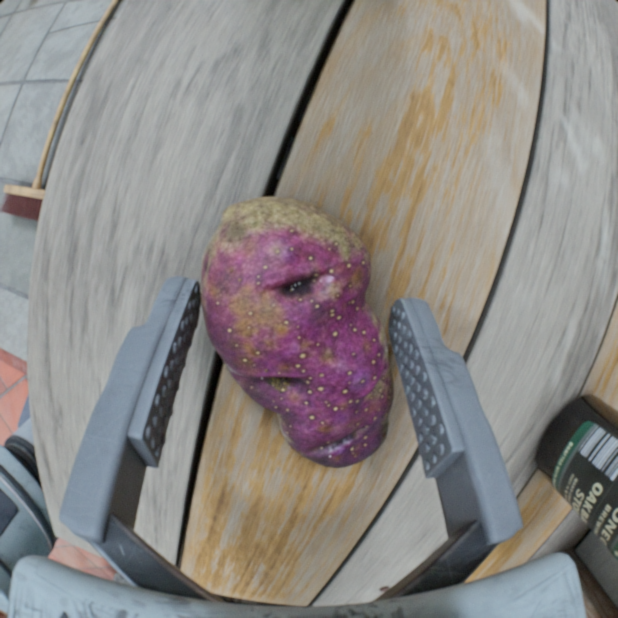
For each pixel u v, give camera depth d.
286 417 0.105
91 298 0.128
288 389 0.099
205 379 0.141
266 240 0.083
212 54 0.105
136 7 0.091
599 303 0.150
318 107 0.116
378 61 0.111
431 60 0.111
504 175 0.127
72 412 0.141
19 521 0.352
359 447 0.117
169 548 0.172
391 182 0.126
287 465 0.157
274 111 0.115
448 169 0.126
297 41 0.106
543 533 0.210
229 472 0.156
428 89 0.115
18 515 0.358
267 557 0.178
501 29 0.105
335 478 0.162
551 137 0.123
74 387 0.138
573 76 0.112
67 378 0.136
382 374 0.111
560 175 0.128
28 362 0.132
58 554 1.301
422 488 0.170
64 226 0.118
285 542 0.174
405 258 0.134
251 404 0.146
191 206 0.122
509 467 0.174
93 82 0.101
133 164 0.115
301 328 0.087
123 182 0.116
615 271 0.146
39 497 0.433
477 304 0.143
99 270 0.125
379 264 0.134
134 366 0.070
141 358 0.072
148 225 0.122
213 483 0.157
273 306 0.084
